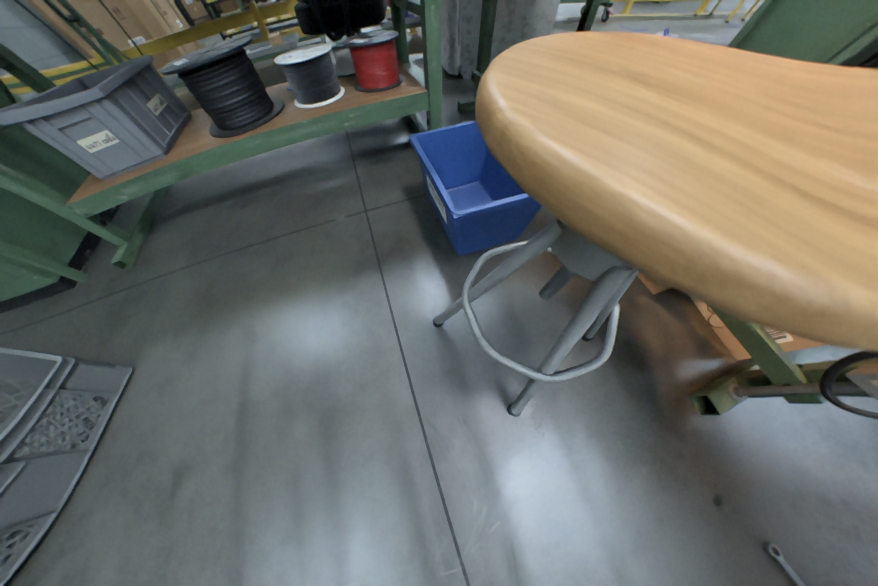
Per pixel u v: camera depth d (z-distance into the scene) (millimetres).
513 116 104
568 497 404
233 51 532
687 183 75
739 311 68
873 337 55
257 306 657
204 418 513
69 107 467
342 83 814
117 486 442
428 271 675
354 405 513
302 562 378
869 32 950
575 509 394
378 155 993
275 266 726
